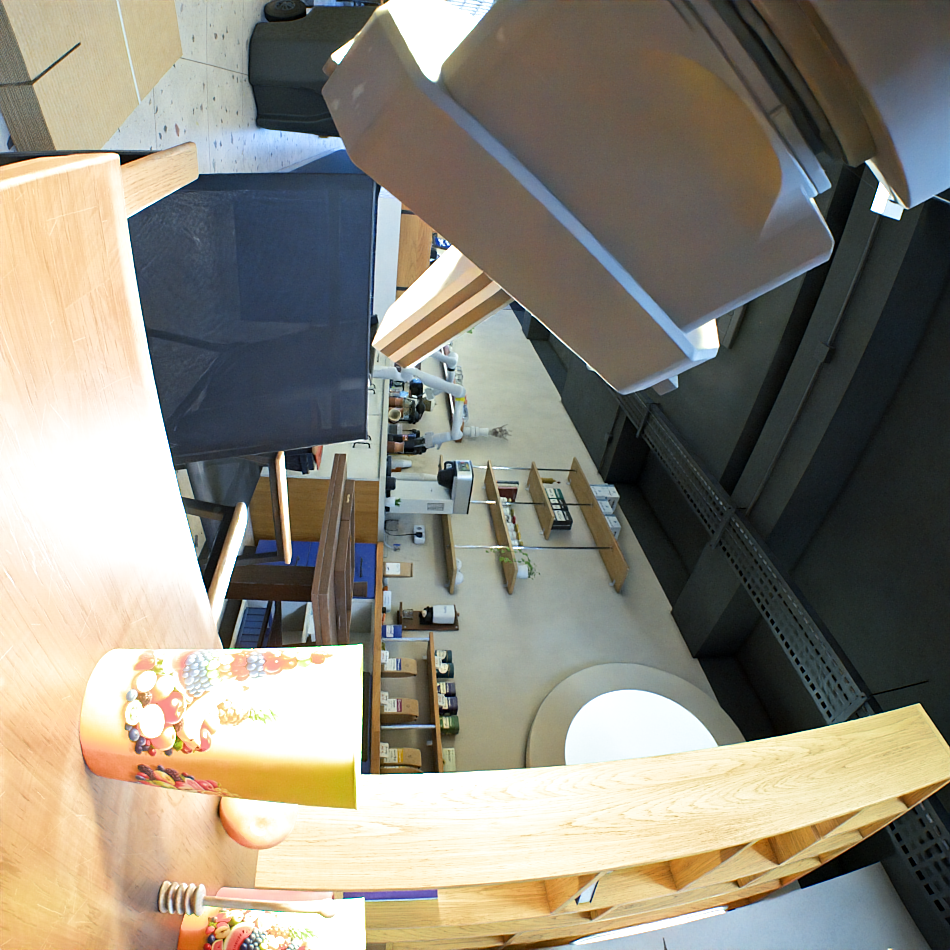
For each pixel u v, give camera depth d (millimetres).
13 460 164
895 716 1241
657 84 81
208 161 2202
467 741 2673
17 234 155
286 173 683
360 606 3036
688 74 77
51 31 857
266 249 727
